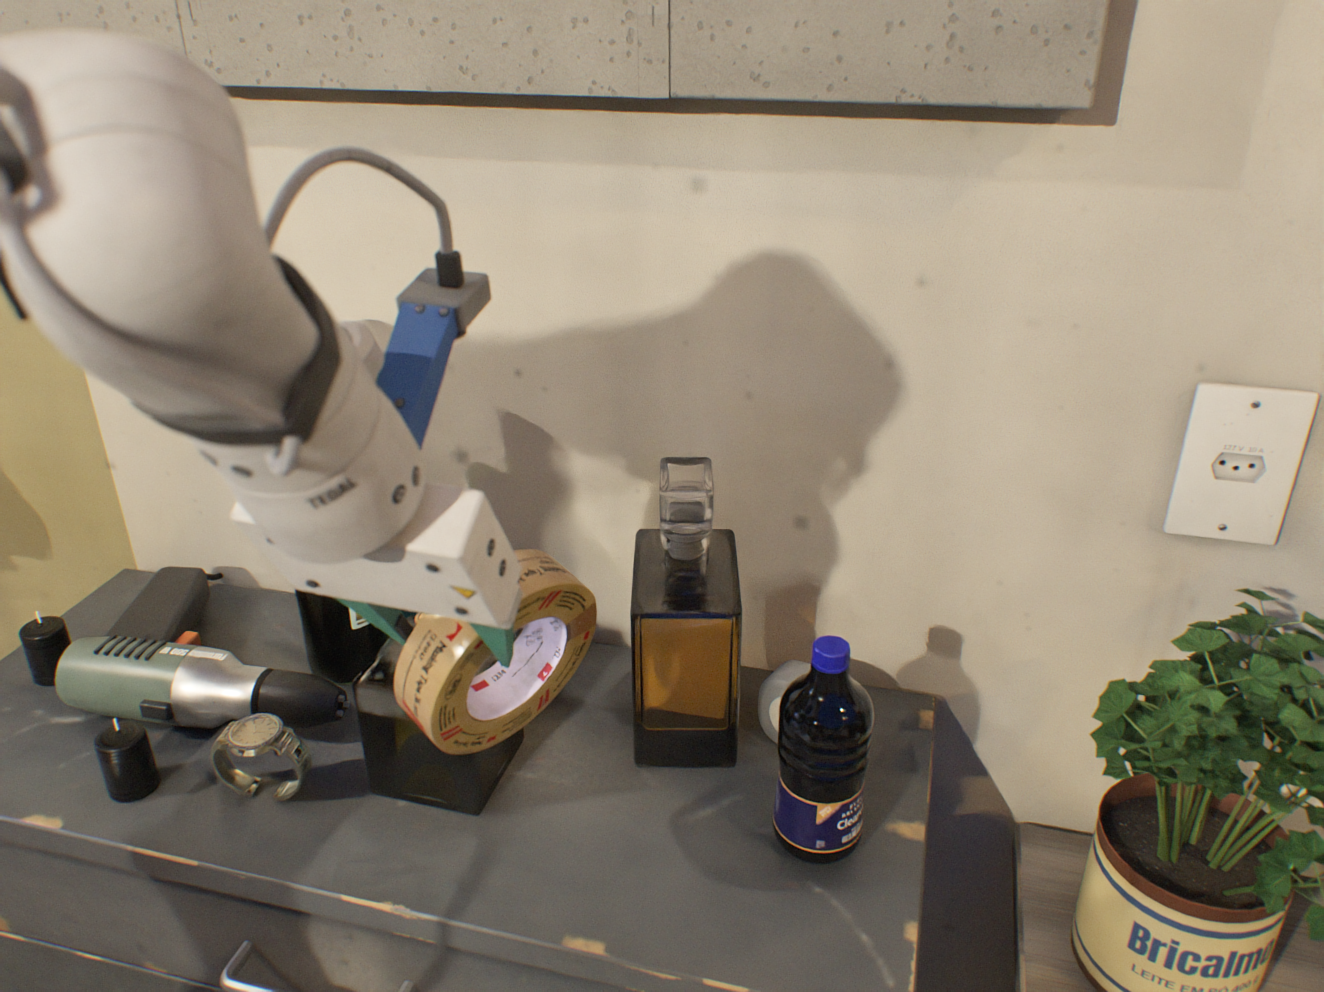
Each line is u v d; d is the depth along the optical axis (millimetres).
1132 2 653
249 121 846
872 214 750
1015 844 917
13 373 1031
